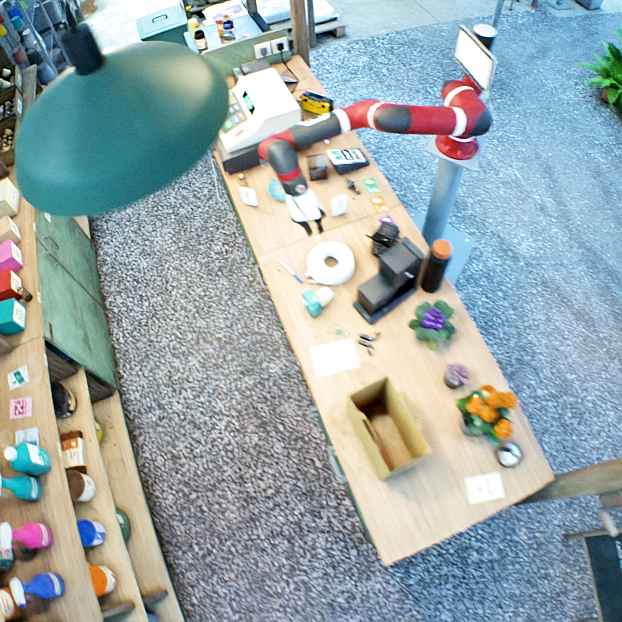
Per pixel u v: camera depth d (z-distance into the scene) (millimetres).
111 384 2374
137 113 439
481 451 1418
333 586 2056
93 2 4703
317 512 2223
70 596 1298
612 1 4221
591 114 3313
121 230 3050
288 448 2371
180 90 462
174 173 462
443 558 2078
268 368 2562
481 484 1371
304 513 2221
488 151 3157
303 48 2319
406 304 1657
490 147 3171
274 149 1397
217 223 3007
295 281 1725
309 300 1568
